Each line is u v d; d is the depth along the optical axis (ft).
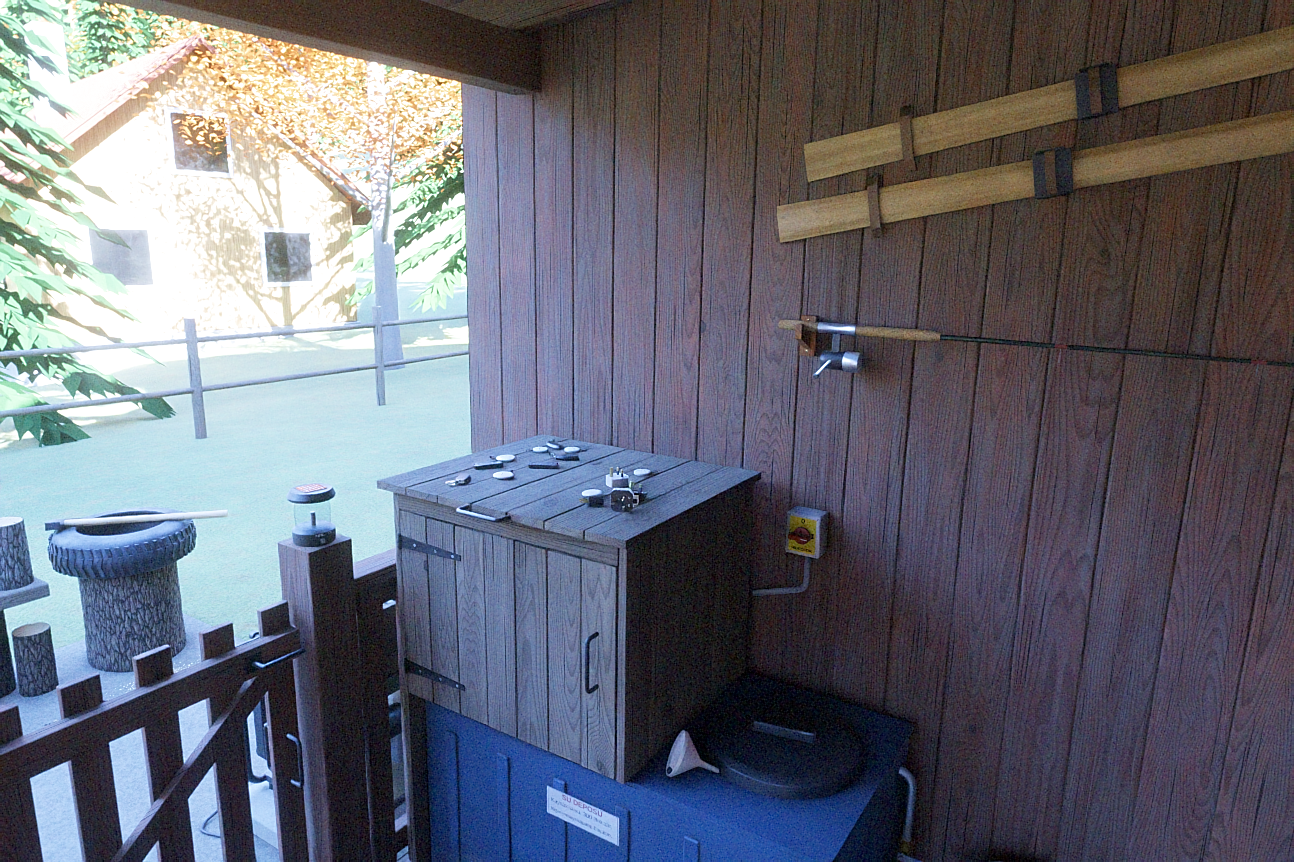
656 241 7.372
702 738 6.437
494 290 8.481
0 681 10.633
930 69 5.924
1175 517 5.592
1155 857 6.033
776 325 6.894
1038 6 5.504
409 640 6.858
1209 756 5.732
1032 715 6.327
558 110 7.681
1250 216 5.099
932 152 5.990
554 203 7.889
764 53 6.549
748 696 7.045
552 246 7.990
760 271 6.887
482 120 8.181
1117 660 5.940
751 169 6.774
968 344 6.109
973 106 5.769
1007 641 6.332
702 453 7.492
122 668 11.319
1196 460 5.471
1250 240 5.119
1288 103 4.911
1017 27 5.590
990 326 6.007
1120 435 5.683
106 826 5.473
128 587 11.125
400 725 8.326
